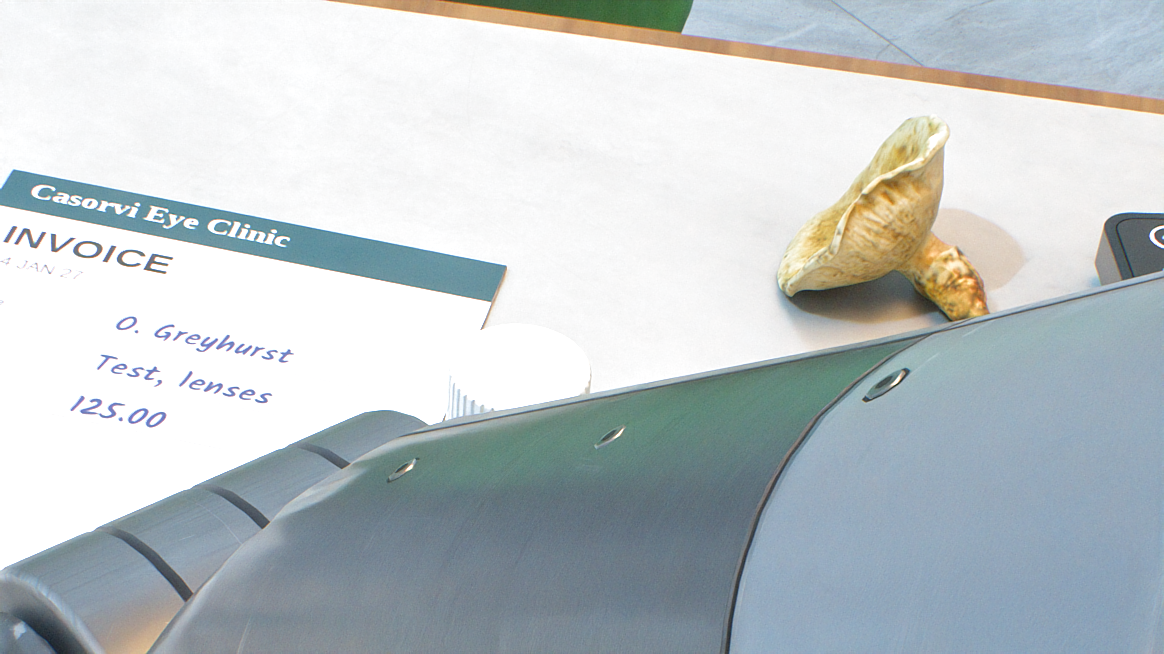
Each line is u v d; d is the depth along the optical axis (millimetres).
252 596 352
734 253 953
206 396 888
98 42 1010
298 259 935
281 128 983
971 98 1020
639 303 933
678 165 983
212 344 904
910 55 2709
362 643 318
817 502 244
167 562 408
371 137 983
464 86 1006
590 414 312
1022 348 237
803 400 265
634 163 982
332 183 965
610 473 287
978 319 260
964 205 978
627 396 311
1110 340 224
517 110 998
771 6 2747
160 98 990
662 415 292
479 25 1031
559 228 956
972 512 222
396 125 988
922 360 252
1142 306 227
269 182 963
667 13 1638
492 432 333
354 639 320
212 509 418
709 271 946
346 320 916
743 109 1007
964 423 232
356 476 354
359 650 318
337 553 336
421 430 362
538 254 946
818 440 253
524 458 311
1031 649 208
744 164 986
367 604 320
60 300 914
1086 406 217
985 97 1021
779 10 2744
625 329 924
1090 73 2707
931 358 251
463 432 343
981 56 2715
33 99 985
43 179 954
